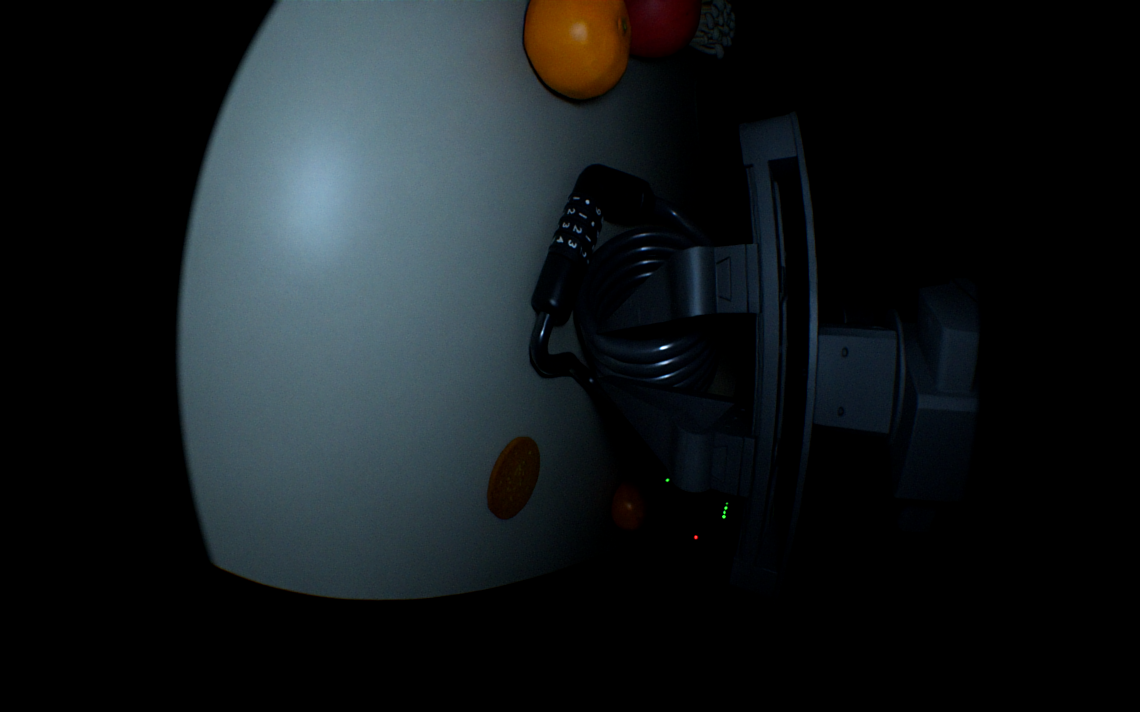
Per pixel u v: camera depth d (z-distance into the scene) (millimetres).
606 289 228
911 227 1326
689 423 111
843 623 1223
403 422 116
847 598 1288
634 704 1521
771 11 3296
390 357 106
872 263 1918
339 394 87
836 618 1281
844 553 1446
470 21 93
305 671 427
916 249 1256
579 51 105
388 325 103
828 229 2259
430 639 1024
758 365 93
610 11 97
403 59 76
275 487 62
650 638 1521
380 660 766
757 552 92
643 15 136
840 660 1064
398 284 103
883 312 1760
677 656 1639
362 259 87
